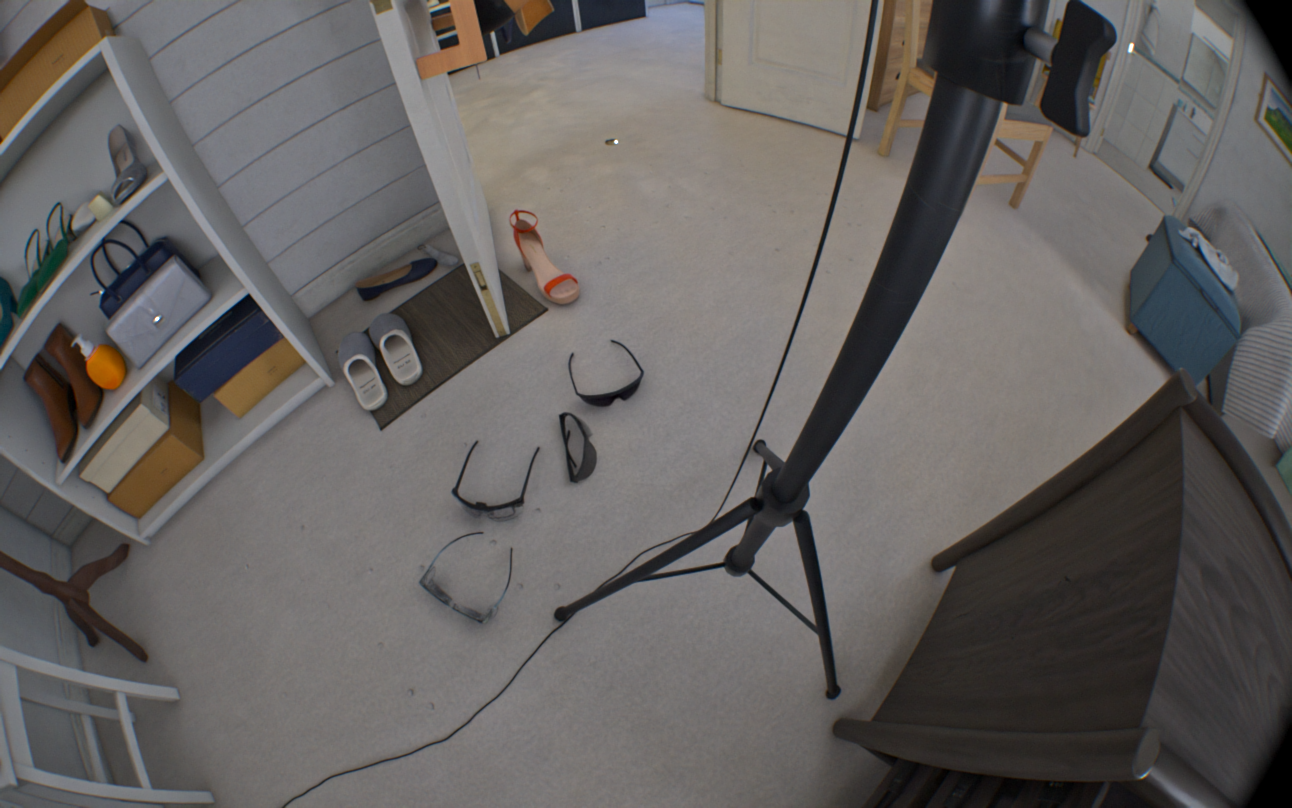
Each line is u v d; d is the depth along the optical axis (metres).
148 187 0.488
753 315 1.059
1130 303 0.918
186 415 0.935
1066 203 1.333
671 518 0.821
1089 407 0.813
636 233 1.261
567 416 0.957
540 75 2.194
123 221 0.613
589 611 0.744
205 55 0.565
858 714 0.589
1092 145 1.674
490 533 0.835
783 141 1.535
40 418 0.561
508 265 1.238
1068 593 0.283
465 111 1.990
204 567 0.818
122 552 0.816
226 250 0.679
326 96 0.862
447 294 1.192
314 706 0.655
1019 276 1.080
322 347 1.155
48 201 0.420
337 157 1.000
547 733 0.634
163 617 0.741
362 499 0.893
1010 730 0.236
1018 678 0.280
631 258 1.203
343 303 1.246
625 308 1.105
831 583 0.721
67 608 0.559
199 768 0.538
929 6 1.367
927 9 1.377
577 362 1.030
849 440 0.863
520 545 0.818
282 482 0.931
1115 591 0.211
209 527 0.877
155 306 0.656
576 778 0.588
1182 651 0.107
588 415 0.954
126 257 0.681
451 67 0.566
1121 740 0.101
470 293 1.183
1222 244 0.639
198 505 0.913
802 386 0.942
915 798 0.331
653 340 1.043
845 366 0.222
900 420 0.873
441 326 1.128
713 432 0.905
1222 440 0.162
